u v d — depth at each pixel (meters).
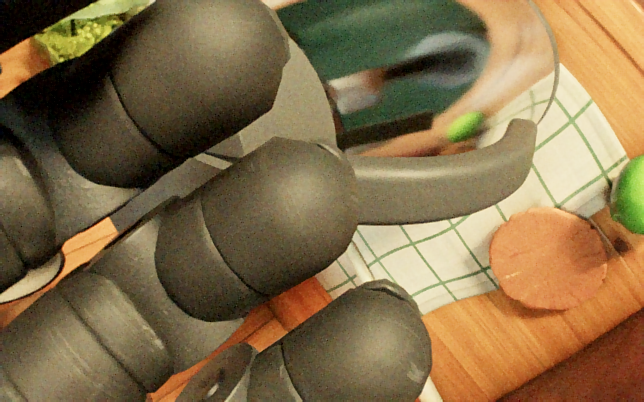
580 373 0.352
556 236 0.381
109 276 0.072
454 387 0.517
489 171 0.166
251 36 0.056
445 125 0.224
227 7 0.055
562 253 0.384
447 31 0.228
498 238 0.409
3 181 0.055
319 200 0.068
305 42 0.182
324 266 0.073
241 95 0.057
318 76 0.179
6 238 0.057
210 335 0.076
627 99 0.331
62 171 0.060
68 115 0.057
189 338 0.075
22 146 0.058
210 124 0.059
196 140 0.060
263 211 0.067
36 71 0.668
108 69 0.057
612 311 0.387
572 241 0.375
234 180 0.070
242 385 0.074
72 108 0.057
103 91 0.056
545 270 0.399
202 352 0.076
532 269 0.405
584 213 0.378
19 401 0.061
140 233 0.072
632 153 0.341
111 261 0.071
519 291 0.420
